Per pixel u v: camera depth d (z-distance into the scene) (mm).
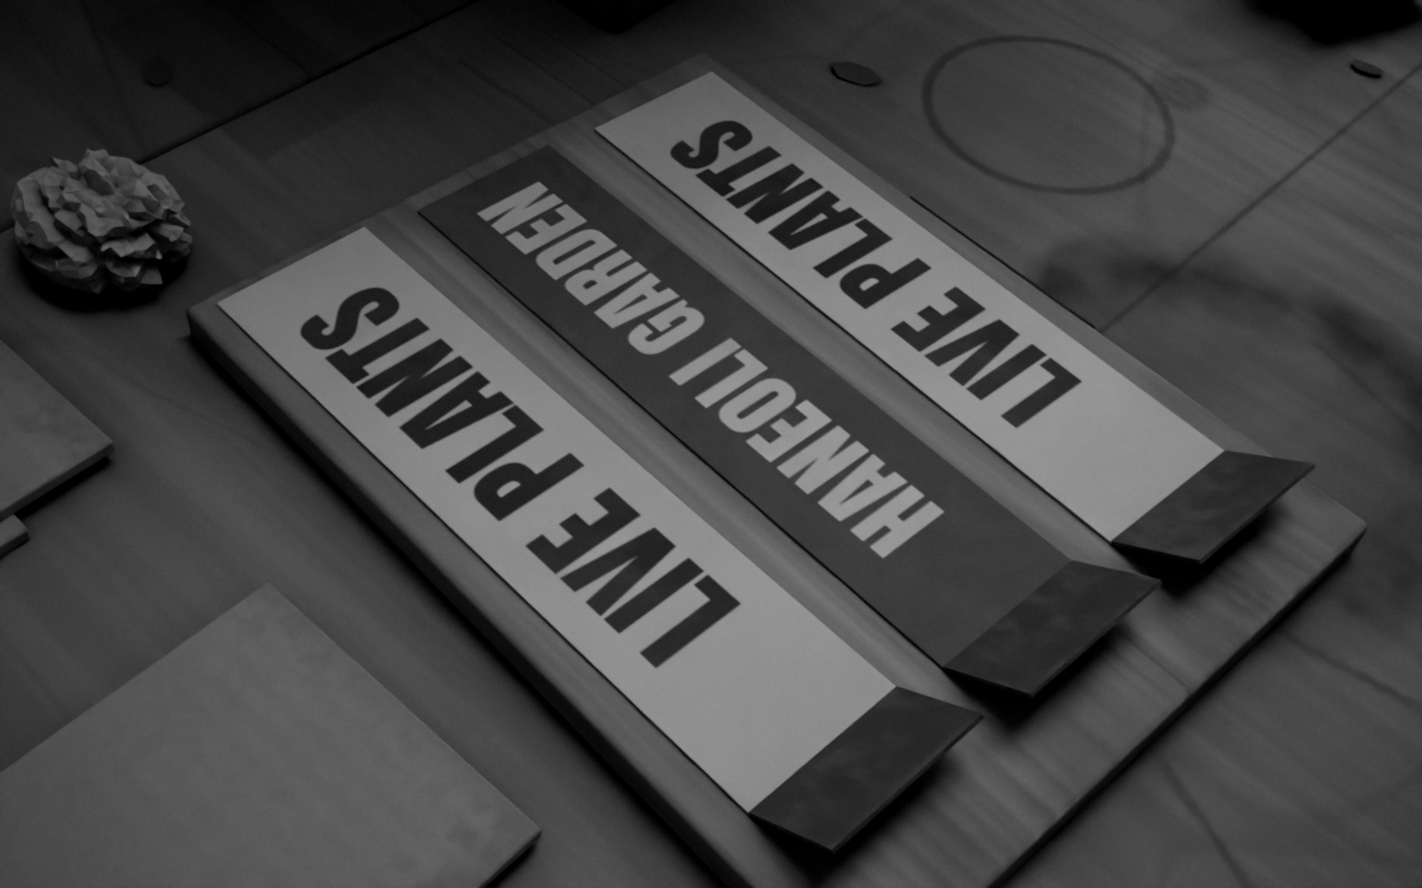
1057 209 500
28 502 392
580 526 390
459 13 541
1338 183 519
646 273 449
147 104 499
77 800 340
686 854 352
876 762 345
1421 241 504
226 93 505
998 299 453
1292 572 400
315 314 429
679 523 393
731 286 450
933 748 342
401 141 497
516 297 439
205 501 403
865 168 487
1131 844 361
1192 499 405
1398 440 448
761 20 552
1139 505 409
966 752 360
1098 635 363
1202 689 382
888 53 545
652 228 461
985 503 405
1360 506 431
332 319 428
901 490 406
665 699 361
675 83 506
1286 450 442
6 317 437
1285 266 491
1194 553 383
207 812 341
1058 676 375
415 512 391
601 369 424
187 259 457
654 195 472
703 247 459
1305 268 491
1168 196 508
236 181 479
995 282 458
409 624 384
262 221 469
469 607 379
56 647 373
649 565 385
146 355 432
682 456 408
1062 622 372
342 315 429
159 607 382
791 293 450
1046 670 357
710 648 371
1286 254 495
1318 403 455
